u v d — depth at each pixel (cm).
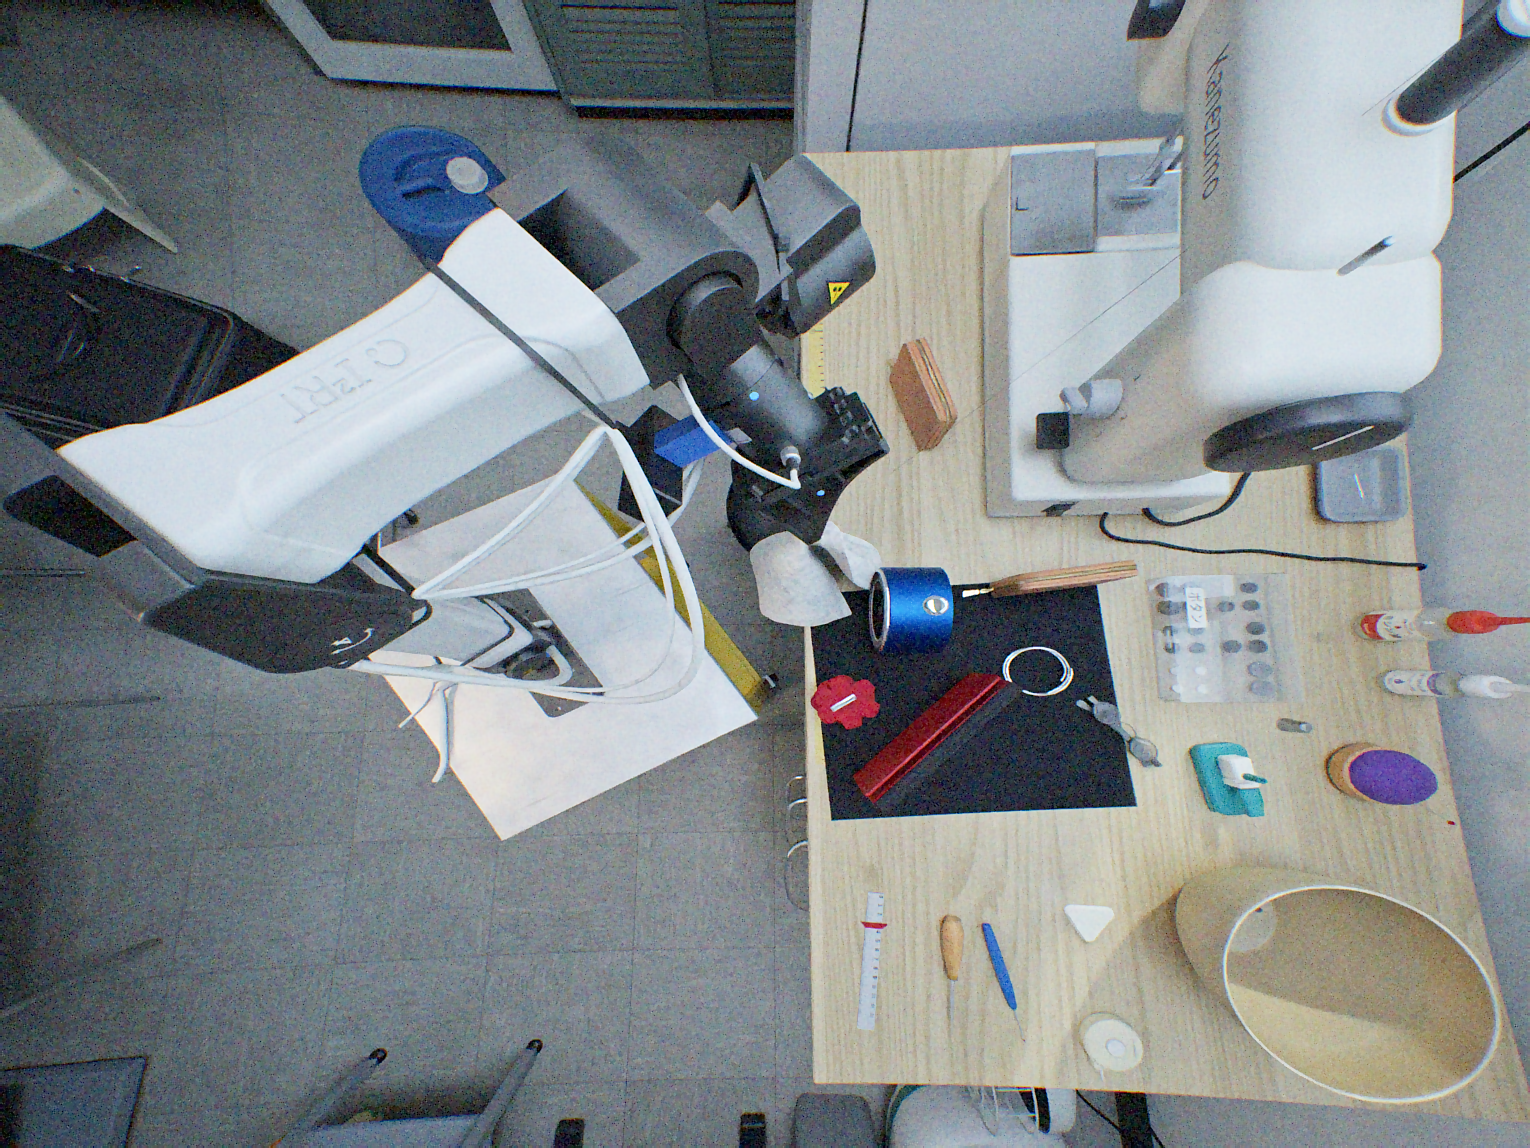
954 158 66.4
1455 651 62.4
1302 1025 52.0
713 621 117.9
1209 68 40.1
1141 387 42.0
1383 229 34.4
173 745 135.8
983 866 59.1
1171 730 60.4
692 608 31.8
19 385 118.5
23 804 134.8
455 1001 130.3
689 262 20.6
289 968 131.2
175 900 132.7
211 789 134.8
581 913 131.8
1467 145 64.5
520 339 20.4
